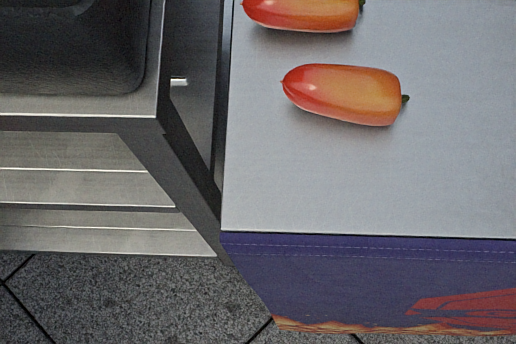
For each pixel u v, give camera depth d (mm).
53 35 455
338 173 535
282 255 576
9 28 447
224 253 1241
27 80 531
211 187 915
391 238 524
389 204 527
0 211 1321
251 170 540
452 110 541
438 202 525
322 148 541
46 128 591
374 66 554
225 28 1380
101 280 1422
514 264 567
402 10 563
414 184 530
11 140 945
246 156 543
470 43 553
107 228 1301
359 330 1229
